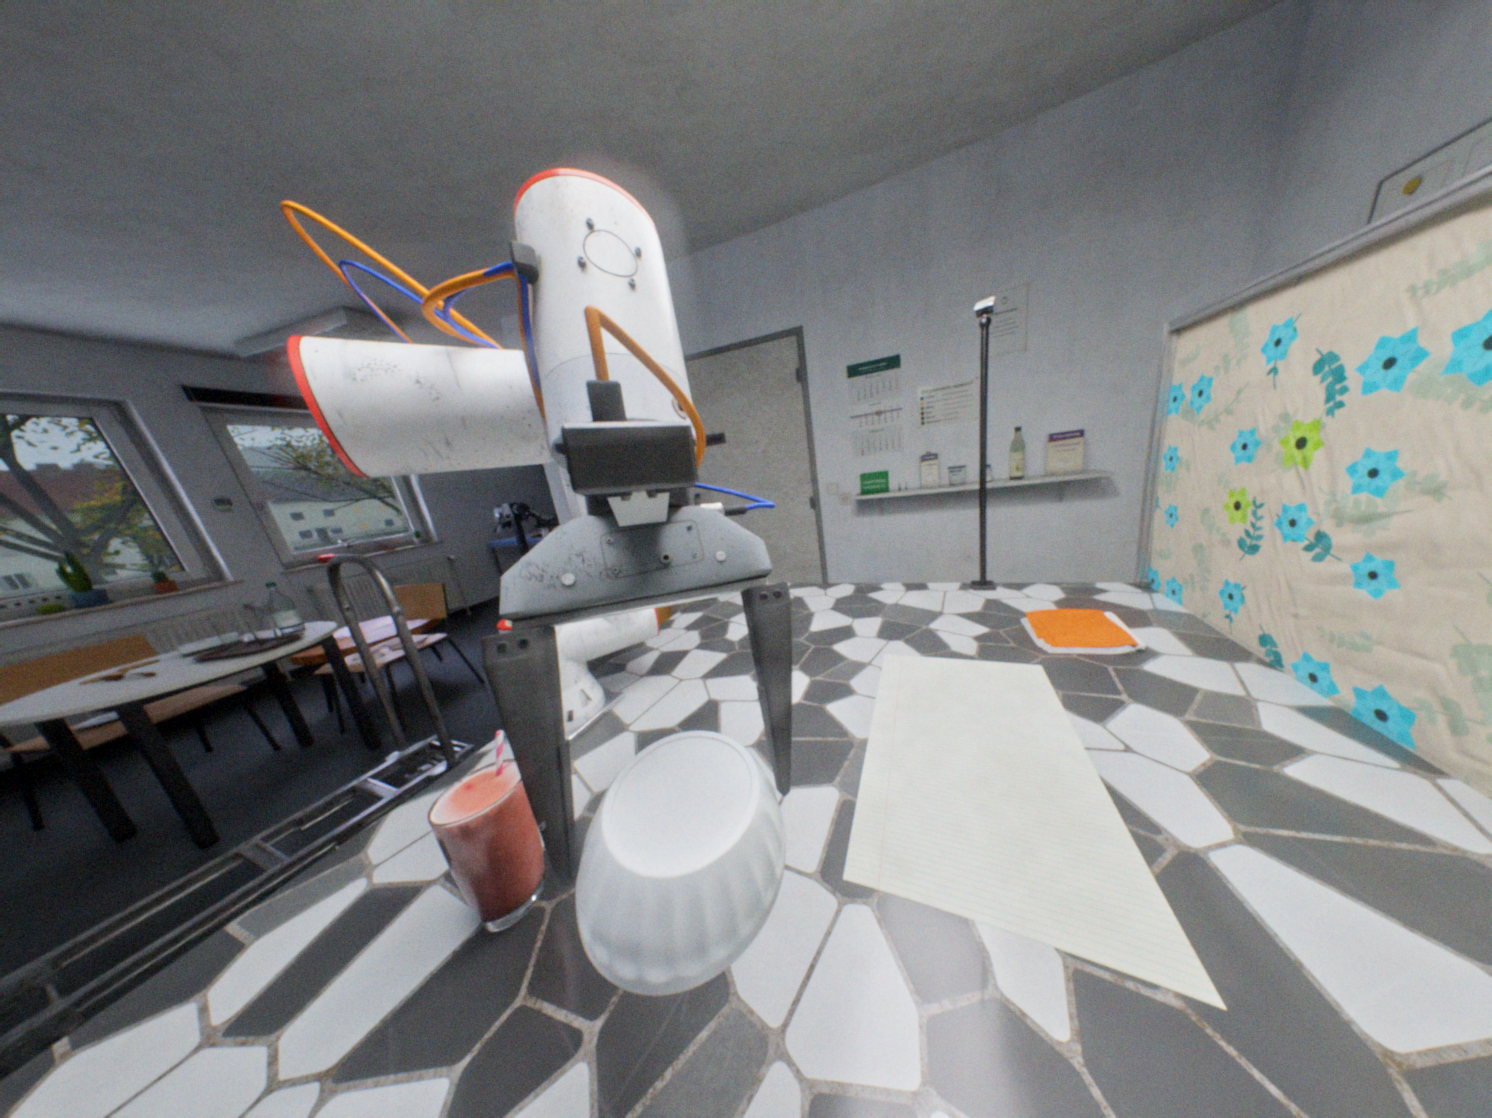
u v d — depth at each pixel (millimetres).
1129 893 396
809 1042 326
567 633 724
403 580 4187
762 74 1406
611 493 138
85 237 1970
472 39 1232
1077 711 631
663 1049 335
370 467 250
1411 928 367
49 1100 394
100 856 1953
